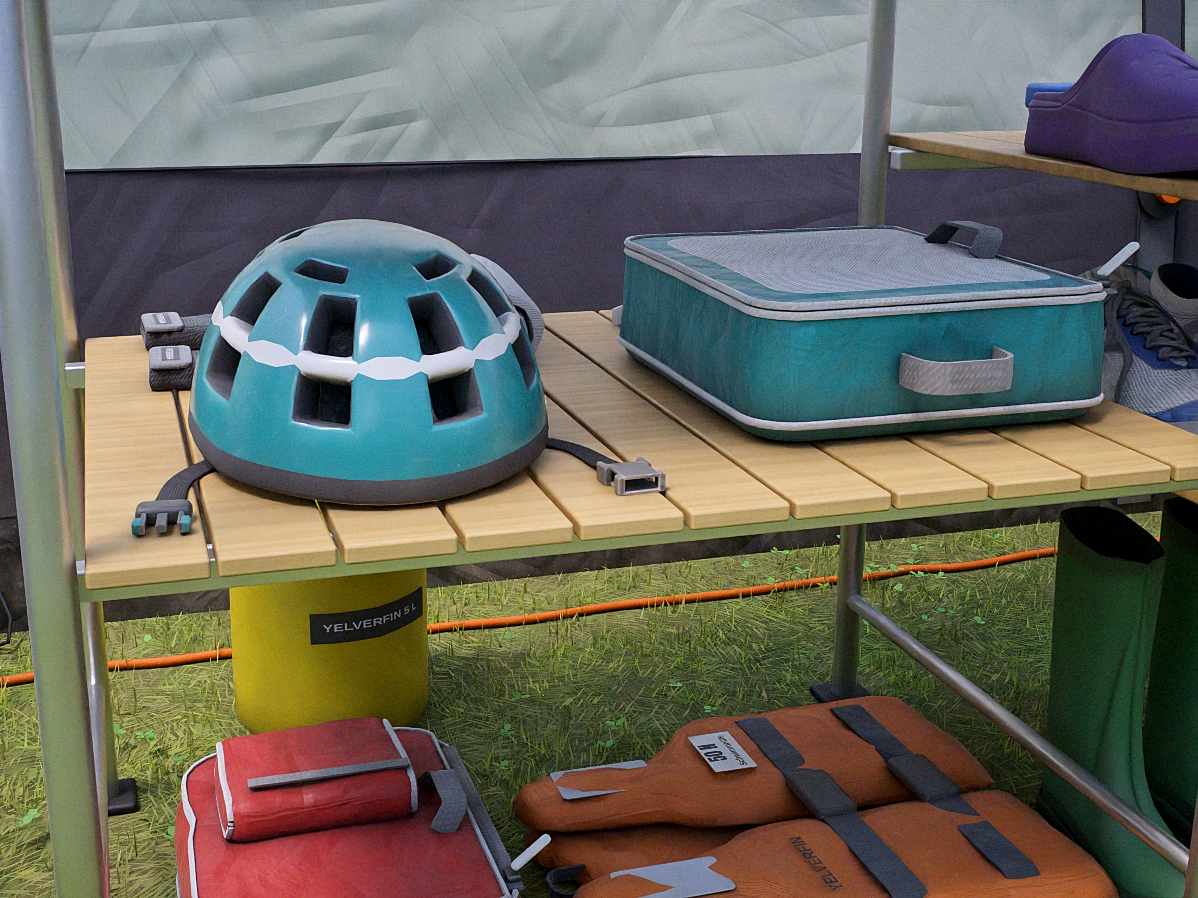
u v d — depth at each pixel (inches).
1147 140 37.36
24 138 24.06
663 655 57.90
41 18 40.64
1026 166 42.42
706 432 34.64
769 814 44.10
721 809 44.01
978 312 33.90
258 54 59.25
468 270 31.30
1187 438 34.45
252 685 50.56
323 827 38.67
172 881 43.25
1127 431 34.99
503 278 42.32
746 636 59.69
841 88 66.79
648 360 39.22
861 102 67.11
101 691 45.56
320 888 36.35
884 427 33.91
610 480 30.71
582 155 64.03
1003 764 50.29
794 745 47.03
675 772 45.29
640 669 57.26
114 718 53.03
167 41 57.96
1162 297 45.72
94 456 32.46
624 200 64.72
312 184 60.74
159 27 57.79
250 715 51.01
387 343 29.00
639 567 67.61
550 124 63.48
